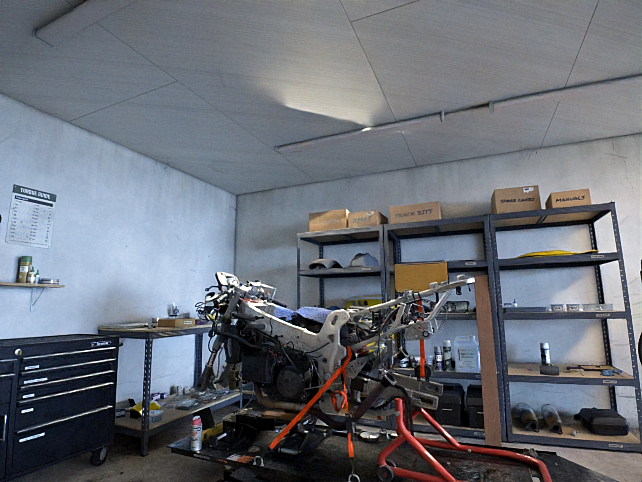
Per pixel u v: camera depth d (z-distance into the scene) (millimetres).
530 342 3195
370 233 3676
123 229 3189
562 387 3039
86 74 2205
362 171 4023
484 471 1754
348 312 2167
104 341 2410
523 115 2800
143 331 2661
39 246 2524
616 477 2022
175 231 3766
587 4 1698
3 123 2359
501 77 2310
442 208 3700
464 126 2986
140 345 3248
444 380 3439
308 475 1767
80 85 2317
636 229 2992
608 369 2661
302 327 2214
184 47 1999
